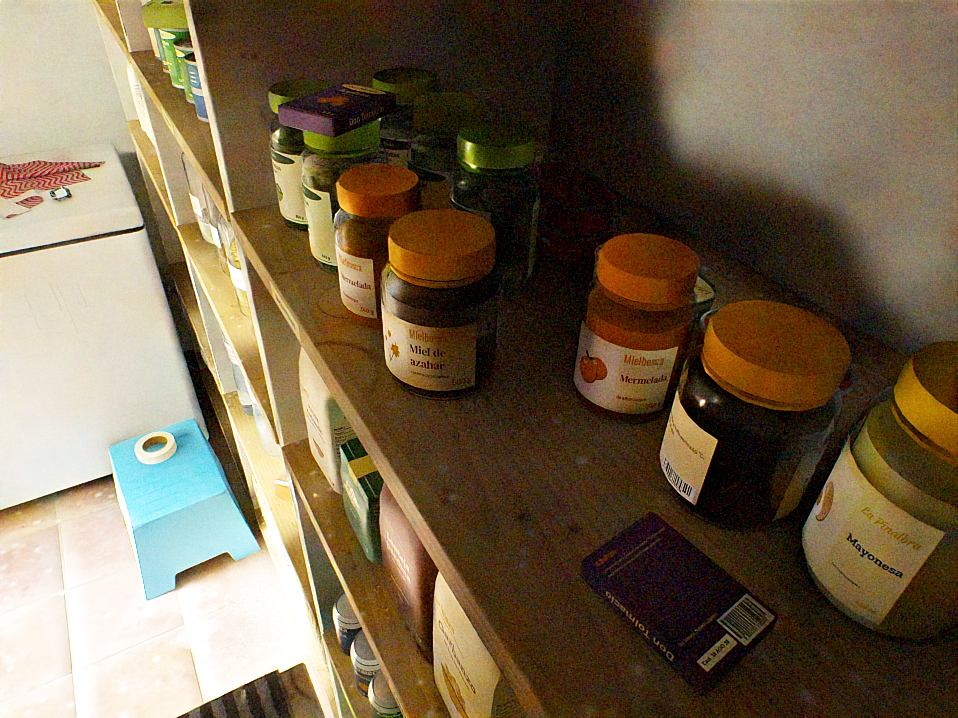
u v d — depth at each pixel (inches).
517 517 14.08
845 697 11.23
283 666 62.64
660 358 15.02
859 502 11.18
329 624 43.51
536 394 17.30
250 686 25.73
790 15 19.76
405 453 15.47
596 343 15.37
